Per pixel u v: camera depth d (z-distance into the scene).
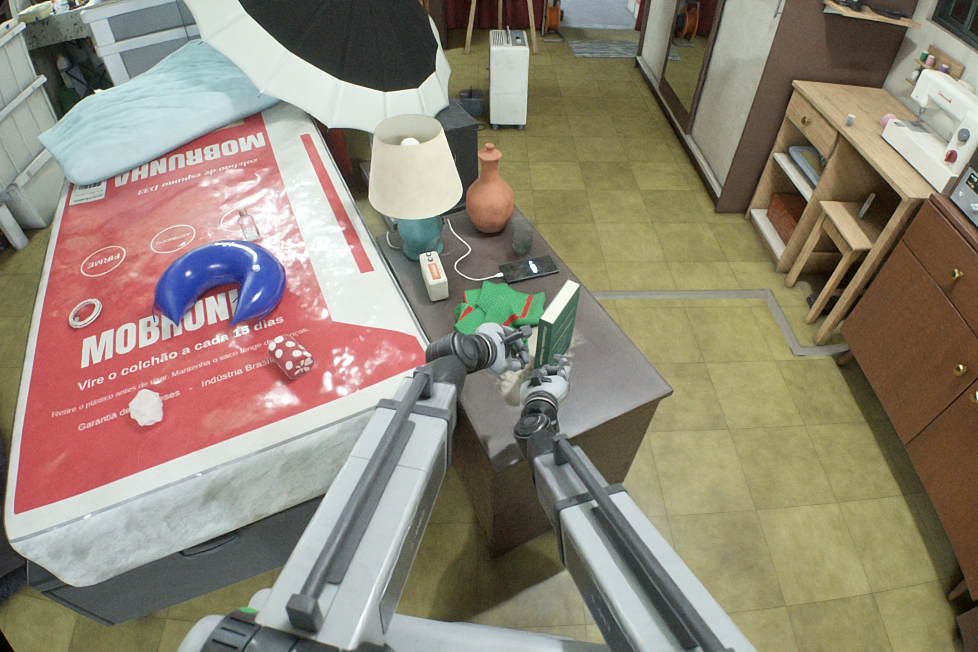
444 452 0.566
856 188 1.999
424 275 1.336
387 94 1.923
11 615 1.232
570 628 1.341
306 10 1.685
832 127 1.856
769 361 1.984
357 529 0.431
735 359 1.989
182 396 0.998
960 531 1.283
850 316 1.824
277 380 1.033
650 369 1.201
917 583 1.388
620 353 1.232
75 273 1.241
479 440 1.069
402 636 0.490
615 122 3.329
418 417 0.561
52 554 0.813
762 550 1.483
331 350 1.087
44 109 2.441
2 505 1.413
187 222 1.389
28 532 0.777
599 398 1.143
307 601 0.345
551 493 0.616
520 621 1.353
